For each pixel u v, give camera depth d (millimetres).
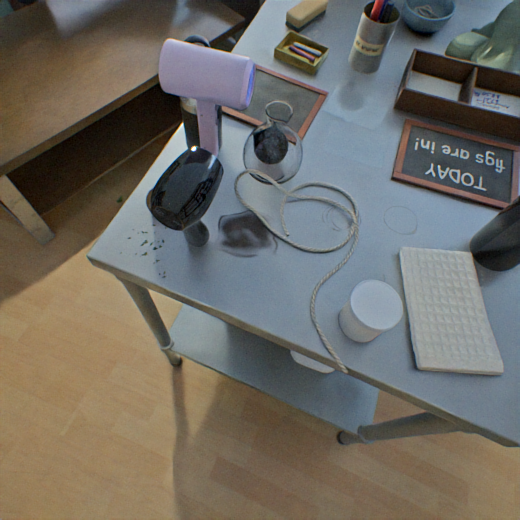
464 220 728
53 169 1605
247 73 483
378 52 858
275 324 607
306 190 735
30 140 1311
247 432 1353
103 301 1529
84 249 1627
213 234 674
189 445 1323
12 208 1387
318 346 597
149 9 1680
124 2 1686
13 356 1416
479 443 1401
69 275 1569
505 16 902
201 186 503
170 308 1535
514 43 873
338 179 753
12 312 1487
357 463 1339
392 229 708
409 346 608
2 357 1412
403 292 650
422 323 610
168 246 657
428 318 613
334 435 1371
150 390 1392
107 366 1420
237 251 662
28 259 1589
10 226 1651
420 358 583
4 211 1682
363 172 765
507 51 878
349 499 1291
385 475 1330
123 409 1359
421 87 875
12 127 1330
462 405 575
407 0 985
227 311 611
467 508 1311
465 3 1048
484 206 747
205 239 642
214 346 1201
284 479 1300
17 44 1513
